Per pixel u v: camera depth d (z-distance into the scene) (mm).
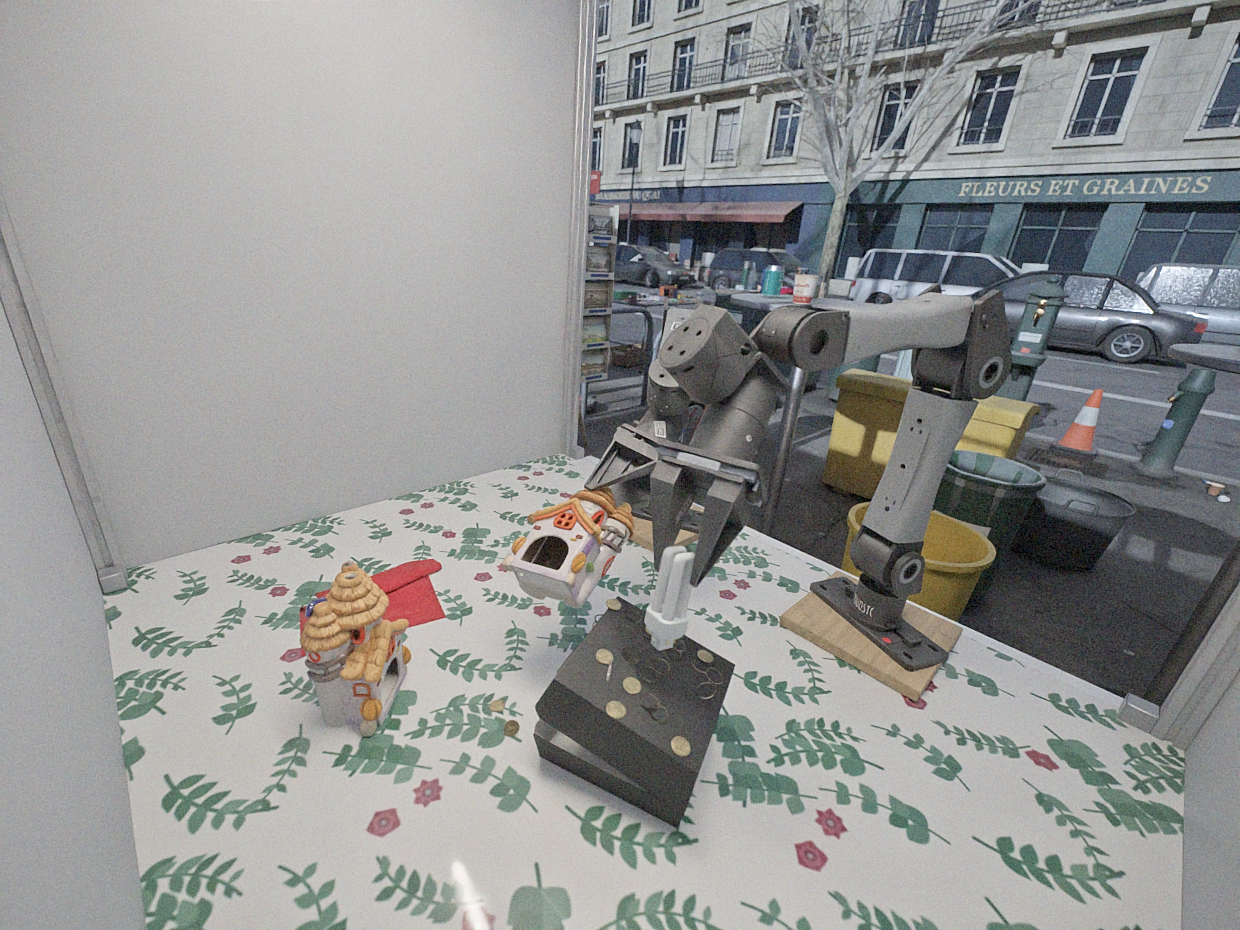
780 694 659
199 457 831
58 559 499
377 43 816
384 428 1023
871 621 744
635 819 504
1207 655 583
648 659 561
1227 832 444
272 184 783
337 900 428
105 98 645
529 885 447
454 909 427
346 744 558
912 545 696
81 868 292
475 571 862
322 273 865
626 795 511
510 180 1036
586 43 1021
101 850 344
